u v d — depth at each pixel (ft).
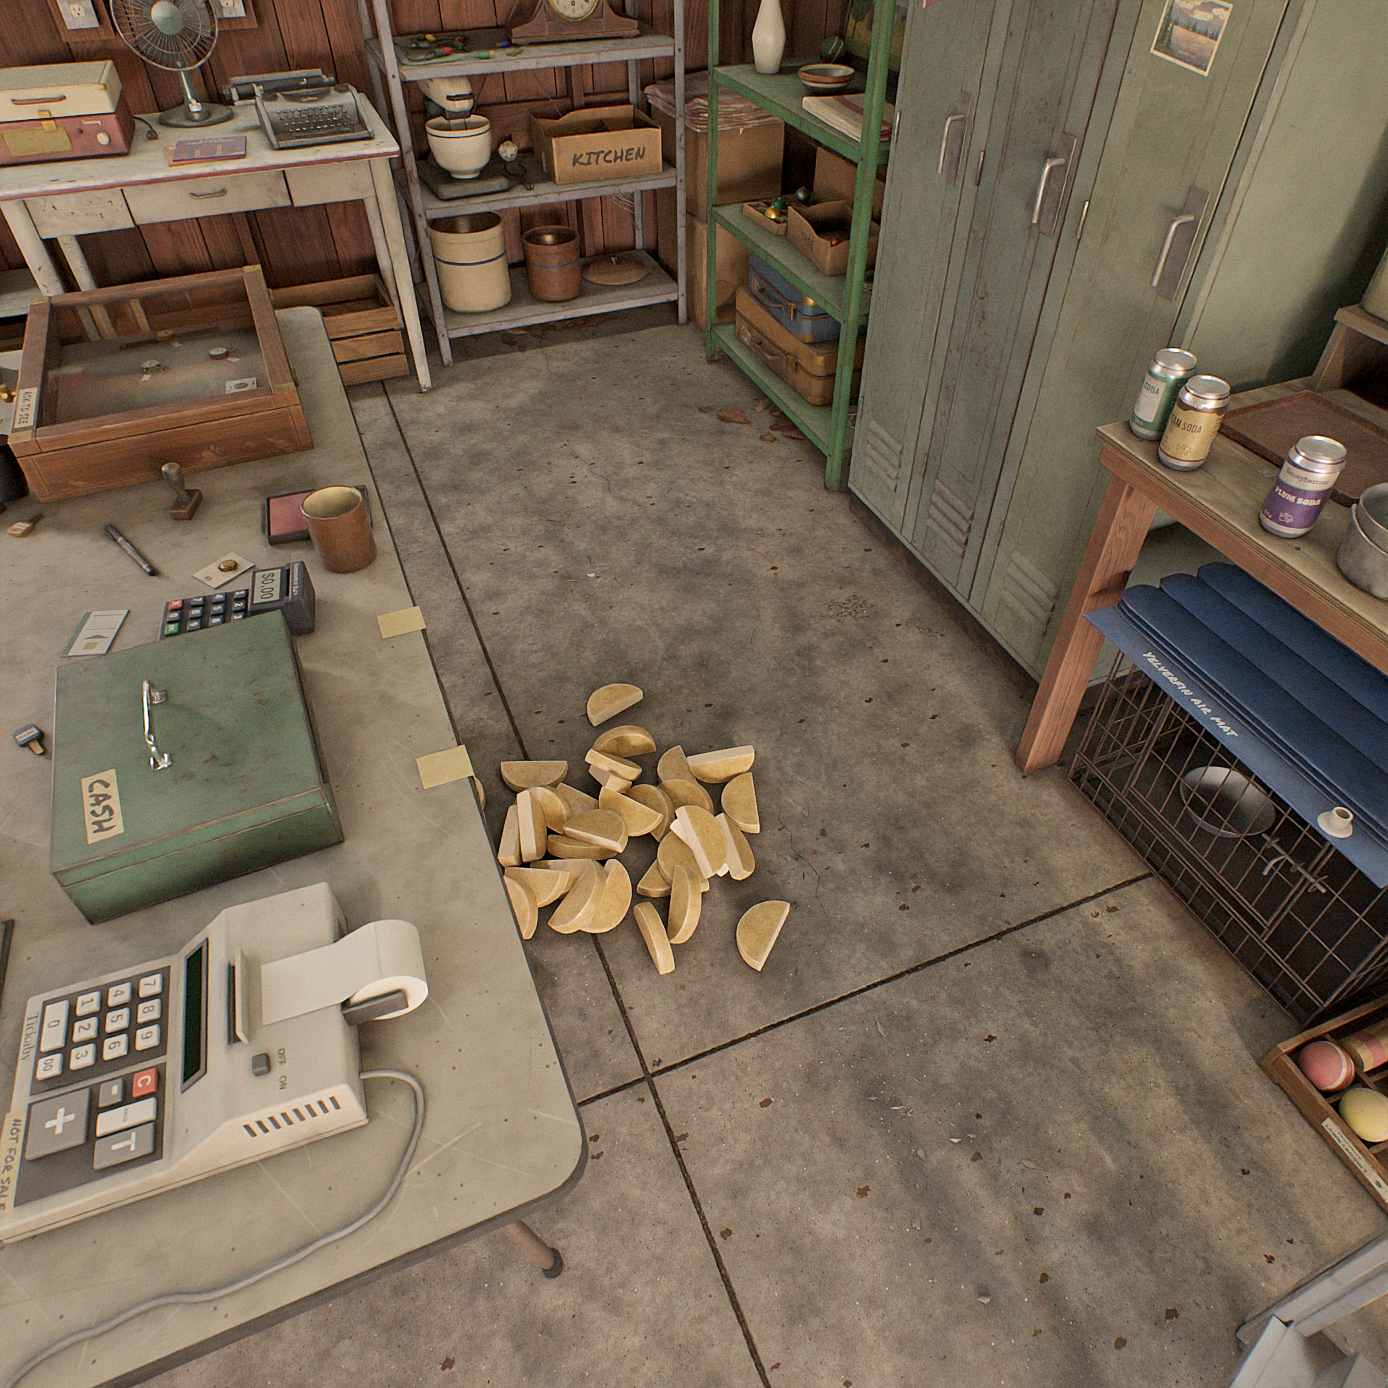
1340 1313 3.680
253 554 4.476
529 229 12.234
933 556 7.797
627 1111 5.035
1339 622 4.005
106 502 4.788
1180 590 5.390
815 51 10.642
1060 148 5.415
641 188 10.675
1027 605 6.785
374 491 4.856
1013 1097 5.085
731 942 5.749
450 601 8.060
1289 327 5.269
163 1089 2.571
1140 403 4.748
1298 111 4.352
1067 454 6.035
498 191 10.371
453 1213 2.456
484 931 3.044
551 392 10.688
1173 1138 4.933
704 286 11.407
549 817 6.278
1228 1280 4.475
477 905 3.112
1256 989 5.526
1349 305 5.343
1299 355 5.455
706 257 11.182
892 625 7.831
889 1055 5.249
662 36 10.134
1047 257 5.741
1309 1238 4.601
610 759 6.308
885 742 6.907
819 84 8.174
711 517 8.939
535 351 11.419
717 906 5.928
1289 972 5.295
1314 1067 4.919
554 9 9.662
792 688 7.306
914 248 6.929
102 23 9.212
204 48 9.902
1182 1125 4.980
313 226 11.276
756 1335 4.322
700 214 11.108
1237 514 4.354
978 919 5.860
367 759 3.564
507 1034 2.799
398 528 8.819
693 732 6.980
